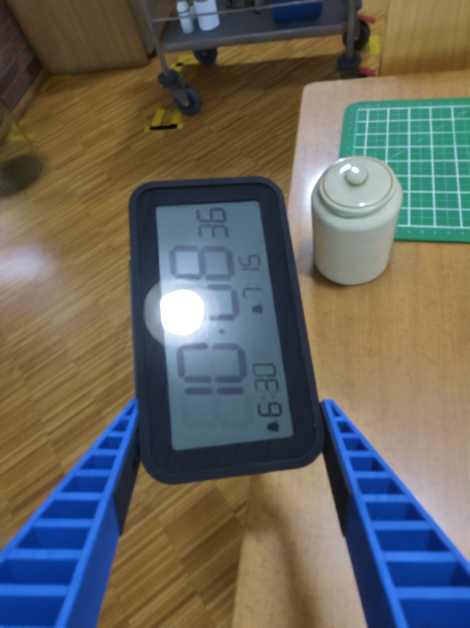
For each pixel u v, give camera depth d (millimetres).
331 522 318
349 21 1476
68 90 2245
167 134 1871
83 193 1761
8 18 2080
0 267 1617
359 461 146
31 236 1679
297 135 563
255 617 296
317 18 1572
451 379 358
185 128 1870
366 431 348
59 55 2262
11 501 1128
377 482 137
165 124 1913
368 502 128
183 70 2135
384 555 111
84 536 120
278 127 1754
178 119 1915
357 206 339
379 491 139
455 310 390
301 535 318
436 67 651
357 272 402
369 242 362
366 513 123
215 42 1611
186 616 921
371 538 116
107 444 155
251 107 1862
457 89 552
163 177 1720
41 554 111
